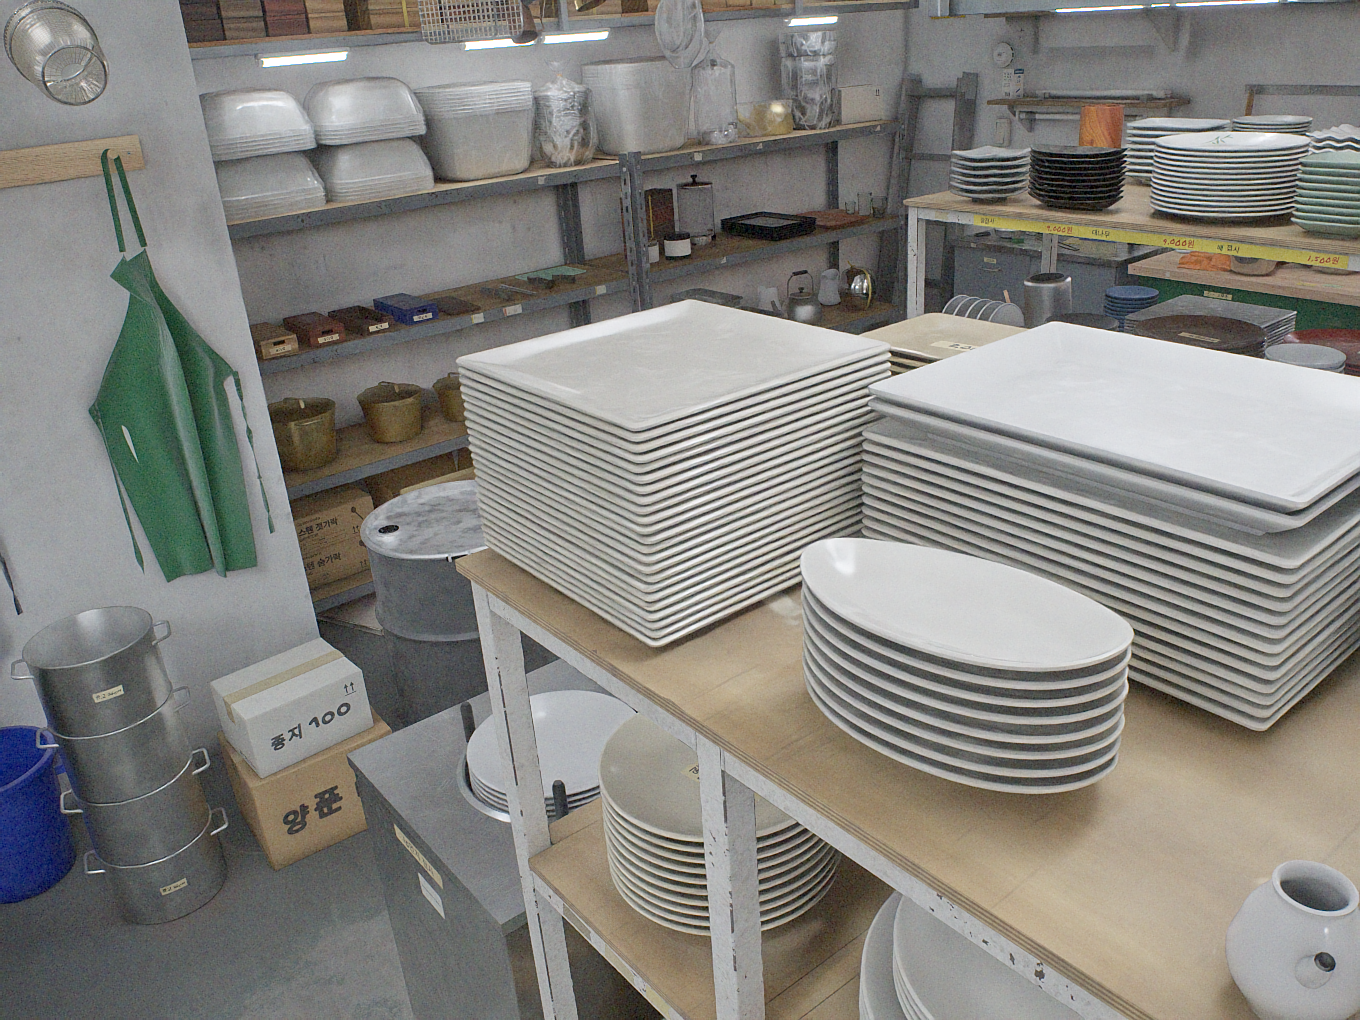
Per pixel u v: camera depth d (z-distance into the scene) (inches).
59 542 107.16
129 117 100.64
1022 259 184.94
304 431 141.21
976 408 34.42
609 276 164.29
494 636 40.77
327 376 156.50
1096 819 25.38
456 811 59.64
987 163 93.56
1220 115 168.38
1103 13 177.94
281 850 105.14
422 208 158.40
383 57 148.66
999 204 95.67
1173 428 31.77
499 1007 56.84
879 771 27.58
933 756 25.63
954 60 203.03
